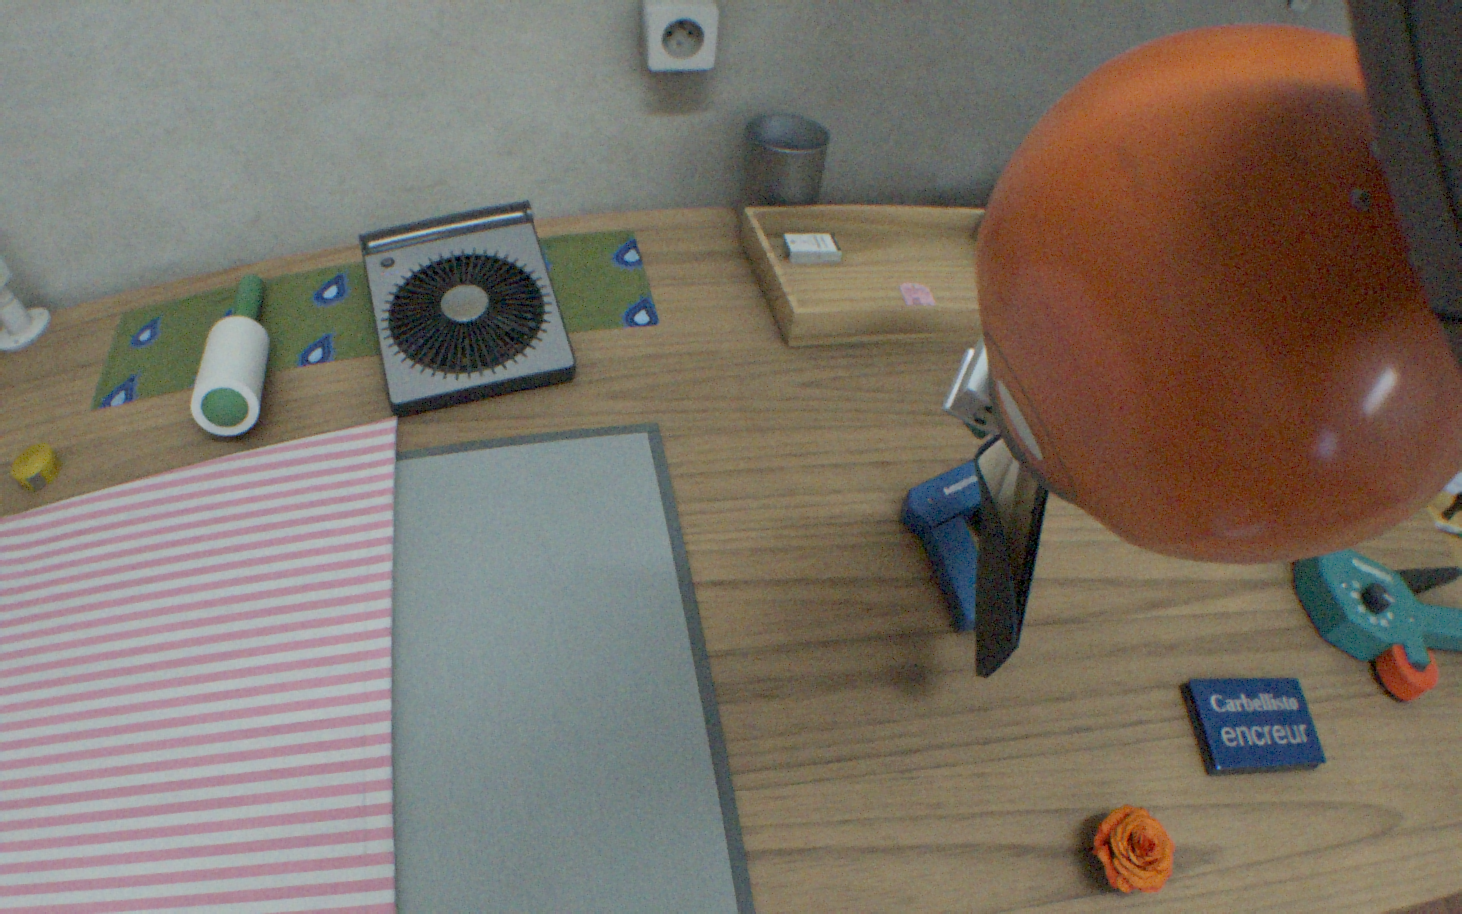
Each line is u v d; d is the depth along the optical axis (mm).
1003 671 546
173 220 739
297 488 618
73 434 673
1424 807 492
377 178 740
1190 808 502
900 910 486
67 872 504
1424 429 103
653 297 704
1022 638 556
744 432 634
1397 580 529
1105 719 530
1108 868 459
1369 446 107
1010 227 139
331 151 703
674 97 689
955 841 501
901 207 703
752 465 620
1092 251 121
